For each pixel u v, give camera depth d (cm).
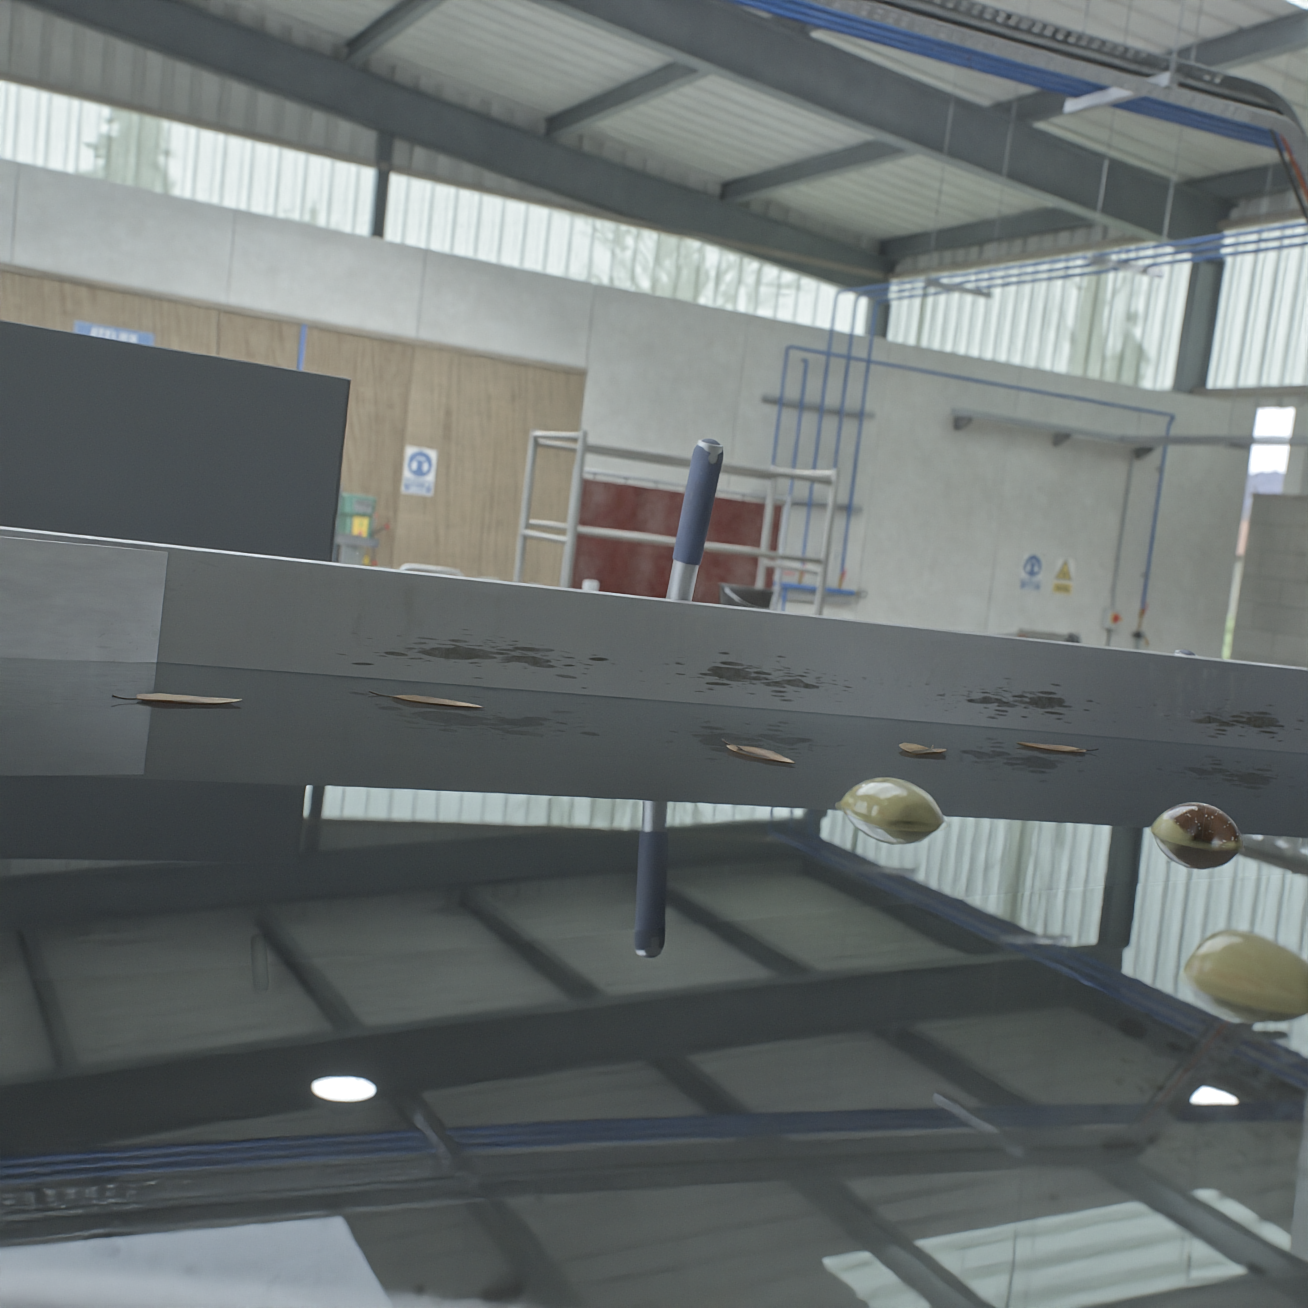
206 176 1624.7
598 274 1801.4
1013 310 1738.4
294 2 1576.4
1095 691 186.9
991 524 1276.6
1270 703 197.7
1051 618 1309.3
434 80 1710.7
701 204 1832.5
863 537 1229.9
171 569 143.5
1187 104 604.5
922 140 1336.8
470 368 1088.7
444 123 1704.8
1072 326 1649.9
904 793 111.6
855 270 1919.3
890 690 175.5
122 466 193.1
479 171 1740.2
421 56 1642.3
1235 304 1458.5
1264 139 666.5
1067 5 1181.9
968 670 179.4
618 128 1727.3
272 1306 16.5
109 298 993.9
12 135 1557.4
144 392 193.3
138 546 142.2
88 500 191.9
